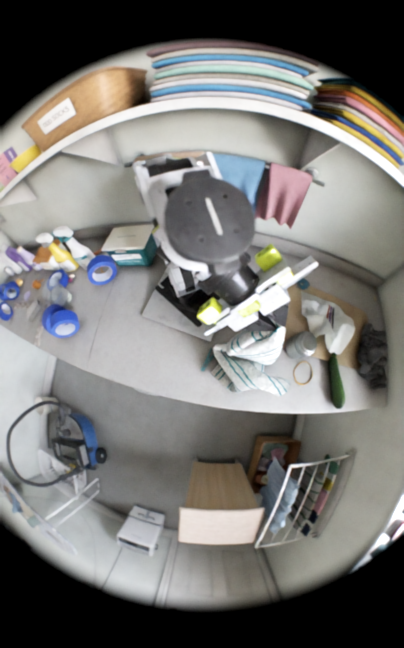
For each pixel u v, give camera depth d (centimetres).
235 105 8.5
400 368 38.5
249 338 30.6
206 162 11.6
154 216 12.0
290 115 8.0
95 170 33.3
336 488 44.7
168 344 51.1
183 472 107.8
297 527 35.9
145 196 11.1
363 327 51.7
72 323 47.1
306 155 21.6
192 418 124.0
